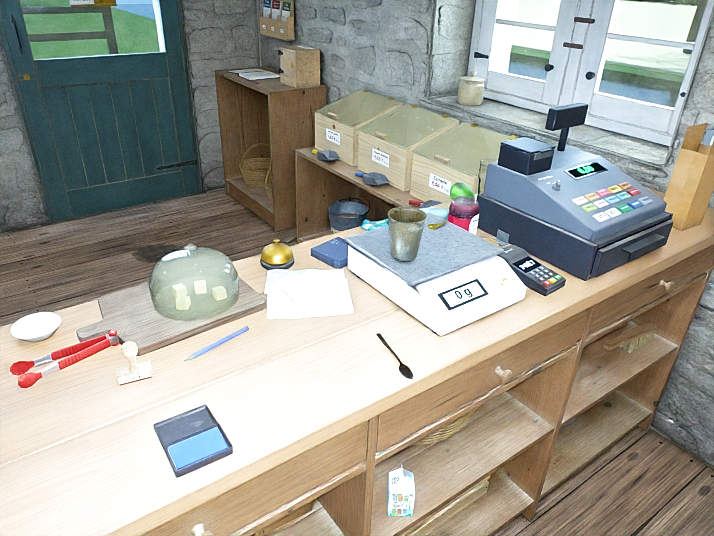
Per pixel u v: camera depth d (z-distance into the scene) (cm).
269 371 101.9
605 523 180.2
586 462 190.0
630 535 177.2
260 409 93.3
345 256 137.5
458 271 120.5
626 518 182.1
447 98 273.7
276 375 101.0
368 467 109.1
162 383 98.3
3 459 82.7
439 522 165.5
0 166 335.3
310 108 340.1
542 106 250.5
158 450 85.0
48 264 318.3
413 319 117.9
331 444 98.7
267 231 364.1
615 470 199.2
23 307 279.4
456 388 116.3
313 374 101.5
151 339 106.0
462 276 119.0
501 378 120.6
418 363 105.1
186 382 98.7
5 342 107.2
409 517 132.5
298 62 325.8
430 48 262.7
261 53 398.1
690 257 164.9
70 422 89.6
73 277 306.4
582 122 160.3
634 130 219.1
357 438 102.7
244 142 408.9
